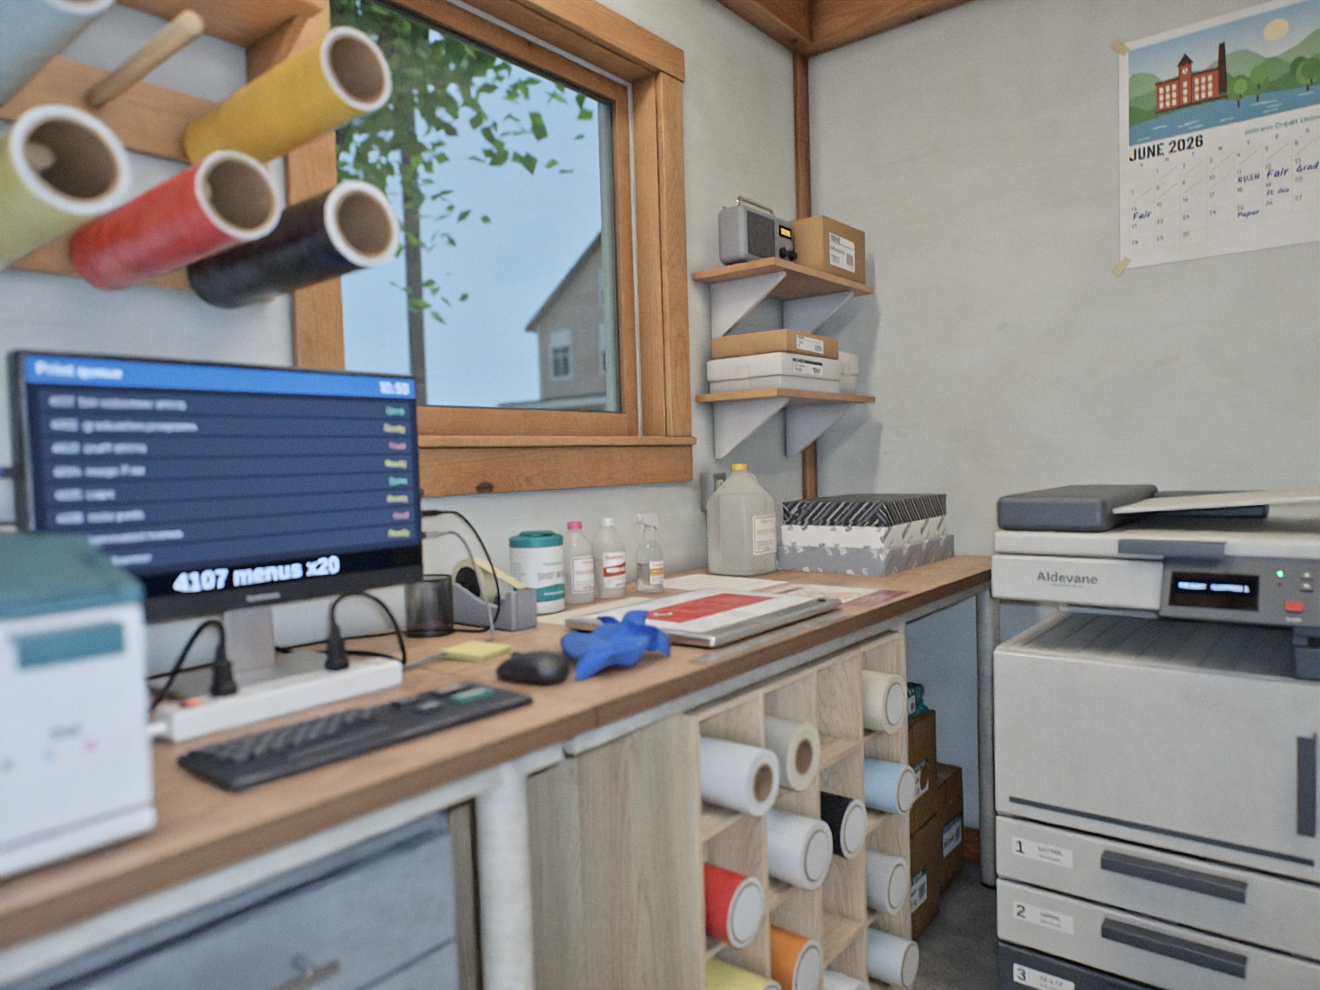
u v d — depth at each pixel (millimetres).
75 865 659
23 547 719
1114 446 2268
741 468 2201
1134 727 1577
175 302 1310
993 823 2371
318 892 857
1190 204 2133
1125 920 1603
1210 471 2138
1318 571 1393
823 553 2165
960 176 2478
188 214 962
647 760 1328
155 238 1027
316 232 1078
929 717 2215
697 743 1275
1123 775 1592
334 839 843
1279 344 2039
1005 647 1739
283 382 1229
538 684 1152
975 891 2374
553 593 1698
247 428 1190
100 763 676
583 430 2108
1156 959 1574
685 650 1337
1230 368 2101
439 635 1503
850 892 1719
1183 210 2143
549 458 1885
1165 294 2178
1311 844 1423
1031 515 1697
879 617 1670
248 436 1191
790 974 1427
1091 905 1641
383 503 1355
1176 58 2135
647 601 1683
